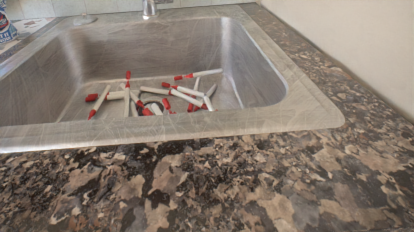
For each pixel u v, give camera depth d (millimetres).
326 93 297
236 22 574
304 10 471
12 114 401
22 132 268
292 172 203
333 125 245
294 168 206
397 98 277
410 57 257
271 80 367
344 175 197
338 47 376
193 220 174
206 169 211
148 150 235
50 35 563
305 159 213
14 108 407
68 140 250
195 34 623
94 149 241
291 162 212
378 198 179
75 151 240
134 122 270
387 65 287
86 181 209
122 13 692
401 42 266
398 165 202
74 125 272
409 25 255
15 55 465
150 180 205
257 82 431
